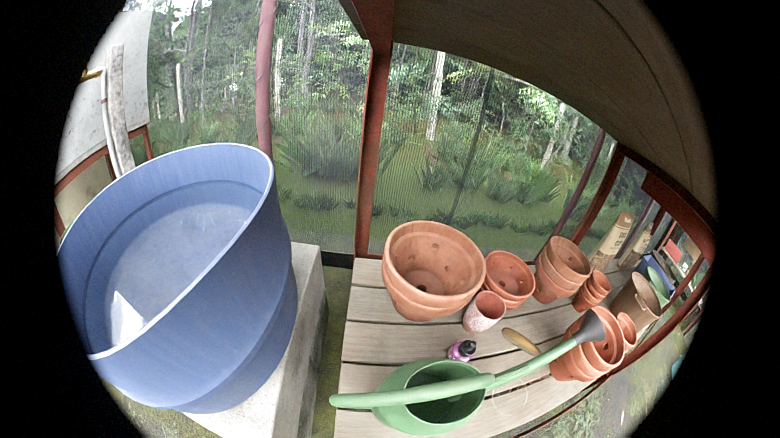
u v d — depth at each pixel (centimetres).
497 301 41.0
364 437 20.9
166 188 30.7
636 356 17.0
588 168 54.6
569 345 19.2
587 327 18.2
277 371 23.1
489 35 17.8
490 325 36.6
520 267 50.1
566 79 20.2
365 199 53.5
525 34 13.2
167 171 29.6
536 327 42.1
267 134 50.7
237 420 13.5
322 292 55.0
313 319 44.6
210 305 11.2
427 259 50.8
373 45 25.2
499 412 24.2
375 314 44.8
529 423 31.5
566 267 38.7
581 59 11.2
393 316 44.9
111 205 15.5
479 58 31.5
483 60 32.0
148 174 25.2
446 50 32.5
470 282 37.8
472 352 32.3
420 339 40.3
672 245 63.0
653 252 58.6
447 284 46.9
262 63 38.4
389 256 37.7
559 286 41.1
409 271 51.0
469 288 36.3
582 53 10.0
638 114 11.6
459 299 31.4
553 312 45.8
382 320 43.7
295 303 31.2
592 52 8.5
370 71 33.5
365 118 39.8
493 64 32.5
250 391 16.6
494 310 41.4
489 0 9.6
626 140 29.3
